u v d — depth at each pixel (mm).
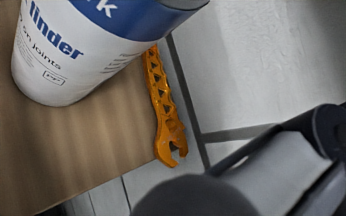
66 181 166
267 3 159
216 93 208
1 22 161
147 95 230
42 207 153
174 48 237
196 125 236
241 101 190
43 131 163
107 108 199
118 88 210
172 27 79
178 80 242
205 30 203
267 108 174
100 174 183
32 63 114
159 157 214
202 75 216
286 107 164
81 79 115
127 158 201
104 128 193
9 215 141
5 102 152
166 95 239
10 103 154
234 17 180
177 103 251
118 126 202
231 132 204
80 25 75
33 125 160
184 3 64
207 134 227
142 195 358
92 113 189
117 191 432
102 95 198
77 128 179
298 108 158
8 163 146
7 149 148
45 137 163
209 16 197
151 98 229
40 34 90
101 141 189
